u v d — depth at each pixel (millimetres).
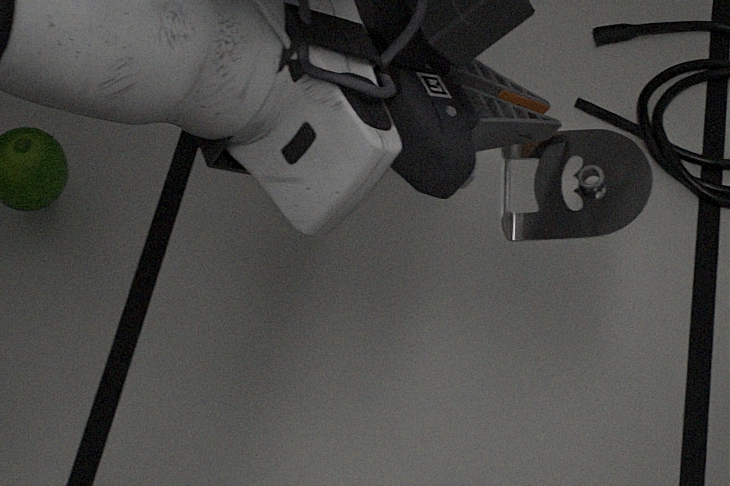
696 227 1062
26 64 613
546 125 827
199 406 970
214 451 952
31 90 628
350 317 1012
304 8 671
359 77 682
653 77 1133
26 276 1024
